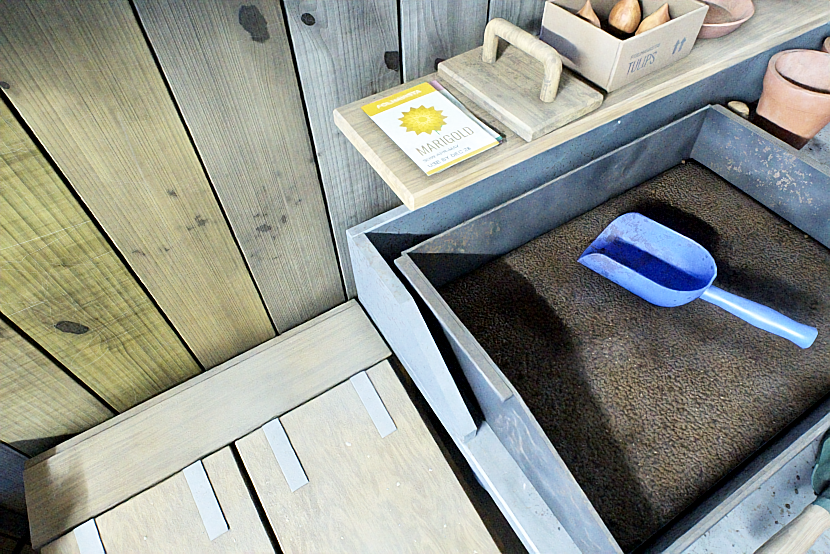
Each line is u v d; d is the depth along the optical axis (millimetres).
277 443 652
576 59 556
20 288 511
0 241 470
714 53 585
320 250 709
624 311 691
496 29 518
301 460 648
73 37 394
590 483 561
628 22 578
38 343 567
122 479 633
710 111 817
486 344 662
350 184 655
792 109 861
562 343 665
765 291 711
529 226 756
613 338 664
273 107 525
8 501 718
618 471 567
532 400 612
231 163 543
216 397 697
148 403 701
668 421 597
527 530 569
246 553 597
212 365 752
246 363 728
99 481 632
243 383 709
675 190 830
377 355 730
